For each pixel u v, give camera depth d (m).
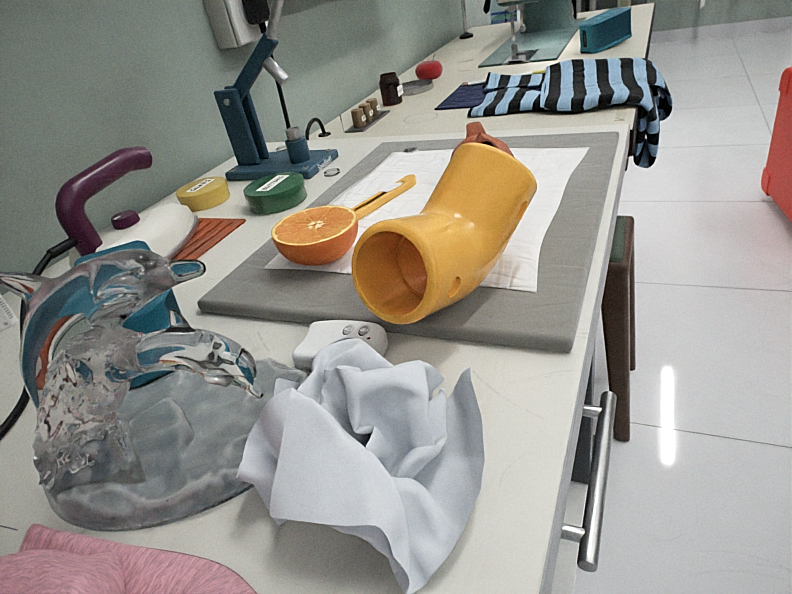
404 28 1.397
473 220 0.345
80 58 0.622
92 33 0.633
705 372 1.367
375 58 1.266
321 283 0.427
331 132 1.004
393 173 0.607
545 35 1.433
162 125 0.732
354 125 0.983
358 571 0.234
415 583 0.224
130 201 0.695
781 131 1.853
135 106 0.692
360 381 0.253
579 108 0.835
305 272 0.448
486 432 0.287
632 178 2.397
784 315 1.492
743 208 2.013
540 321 0.339
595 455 0.389
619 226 1.137
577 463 0.923
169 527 0.271
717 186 2.195
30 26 0.570
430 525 0.236
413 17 1.442
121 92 0.673
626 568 0.998
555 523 0.239
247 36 0.806
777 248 1.762
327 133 0.991
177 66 0.748
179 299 0.472
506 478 0.261
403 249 0.367
